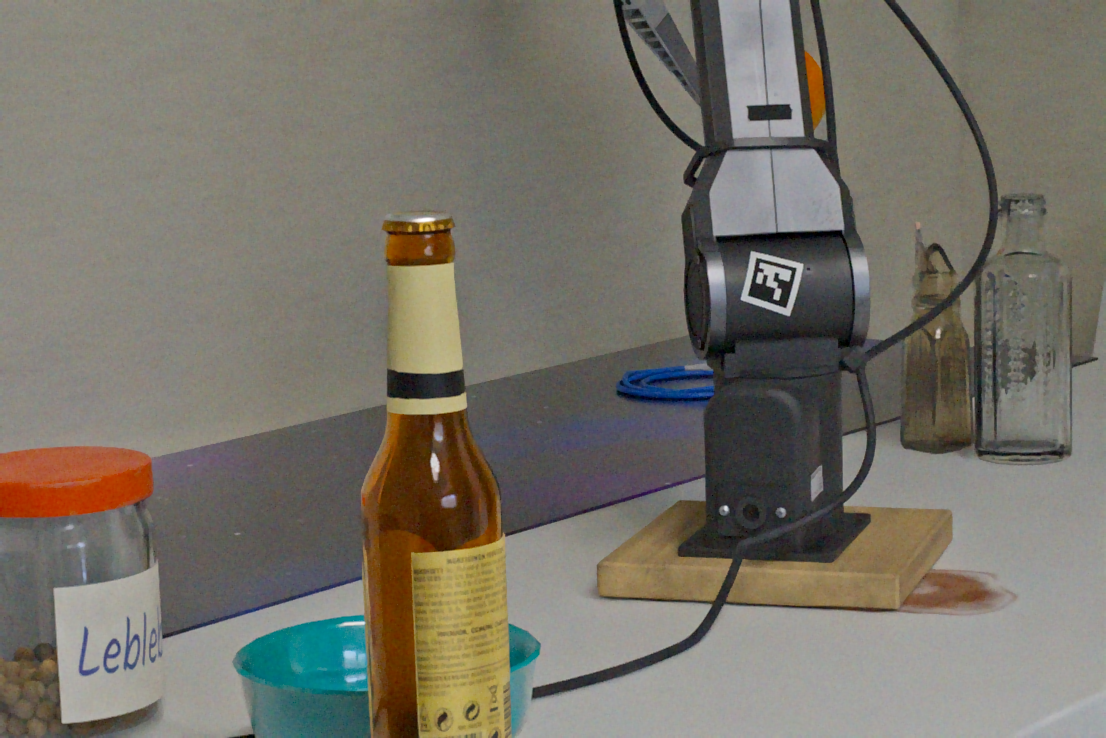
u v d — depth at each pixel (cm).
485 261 202.6
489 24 200.9
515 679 103.2
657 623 128.9
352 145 190.4
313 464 169.2
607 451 170.4
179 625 130.5
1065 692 115.3
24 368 168.9
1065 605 129.8
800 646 124.0
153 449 177.9
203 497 160.3
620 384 192.7
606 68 212.2
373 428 180.9
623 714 114.2
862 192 242.3
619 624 128.9
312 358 188.9
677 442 172.6
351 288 191.4
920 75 248.4
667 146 219.2
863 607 129.7
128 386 175.7
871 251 244.2
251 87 182.3
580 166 210.6
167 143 176.8
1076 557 139.4
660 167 218.6
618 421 180.6
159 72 175.8
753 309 133.2
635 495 157.2
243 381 183.8
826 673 119.4
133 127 174.4
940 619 128.0
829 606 130.2
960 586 133.7
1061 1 246.2
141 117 174.9
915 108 248.2
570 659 123.0
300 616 132.4
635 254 216.9
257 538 148.9
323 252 189.0
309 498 159.0
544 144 206.9
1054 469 161.6
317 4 186.7
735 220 134.6
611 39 212.4
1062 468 161.8
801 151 135.8
